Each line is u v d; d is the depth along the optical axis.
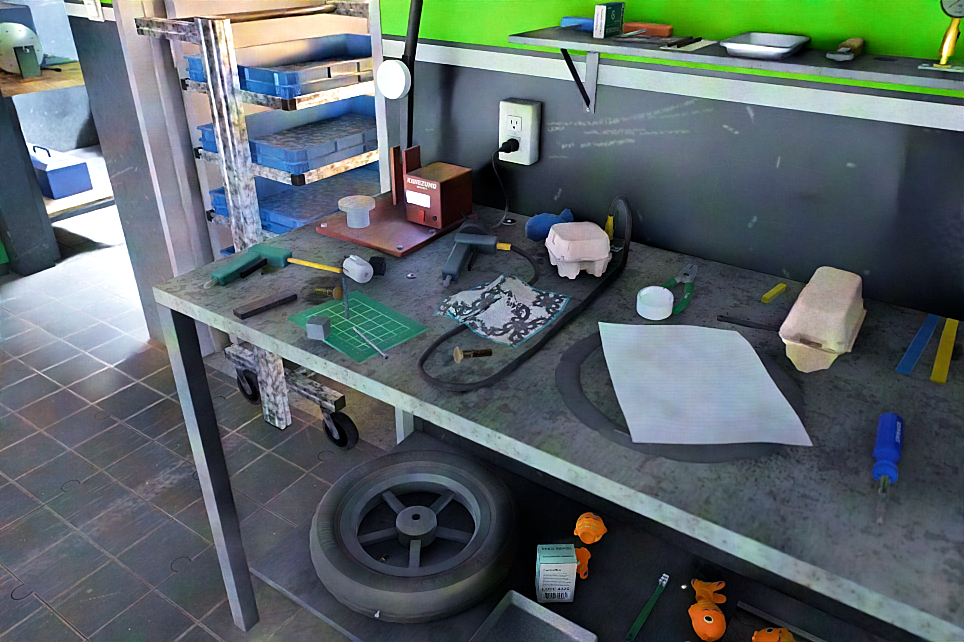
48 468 2.061
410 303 1.150
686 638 1.388
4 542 1.814
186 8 2.127
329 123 2.239
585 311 1.133
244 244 1.924
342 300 1.148
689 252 1.337
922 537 0.718
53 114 4.753
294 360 1.042
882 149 1.091
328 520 1.530
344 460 2.108
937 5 0.983
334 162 1.864
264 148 1.808
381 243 1.335
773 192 1.208
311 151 1.788
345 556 1.448
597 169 1.375
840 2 1.045
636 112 1.286
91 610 1.638
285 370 2.187
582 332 1.074
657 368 0.987
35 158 3.449
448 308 1.132
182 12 2.120
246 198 1.847
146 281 2.556
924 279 1.131
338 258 1.302
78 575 1.725
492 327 1.080
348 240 1.366
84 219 3.786
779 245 1.238
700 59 1.025
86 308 2.916
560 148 1.402
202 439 1.327
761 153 1.193
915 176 1.081
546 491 1.745
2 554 1.779
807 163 1.159
